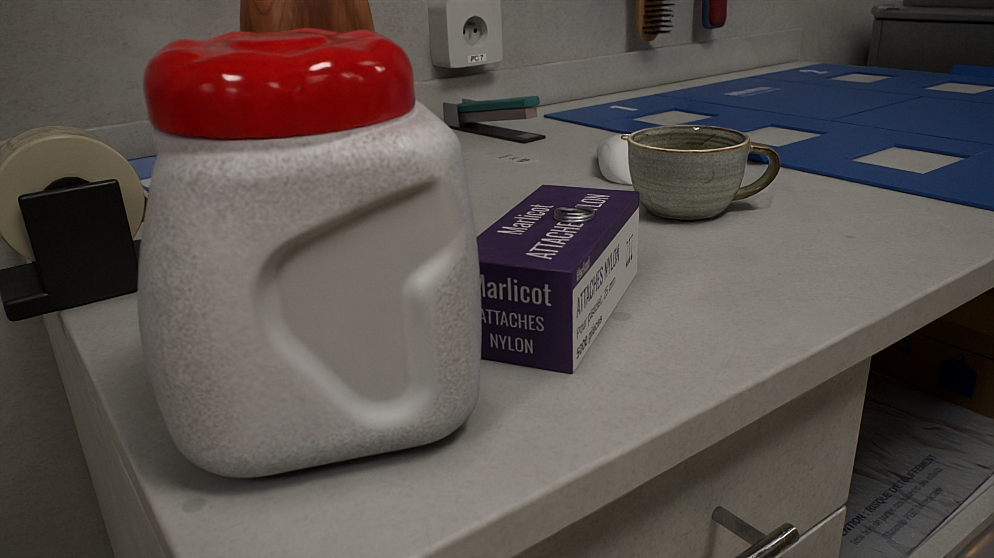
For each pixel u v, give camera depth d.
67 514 0.932
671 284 0.519
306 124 0.281
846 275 0.521
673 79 1.306
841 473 0.555
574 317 0.403
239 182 0.279
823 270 0.531
